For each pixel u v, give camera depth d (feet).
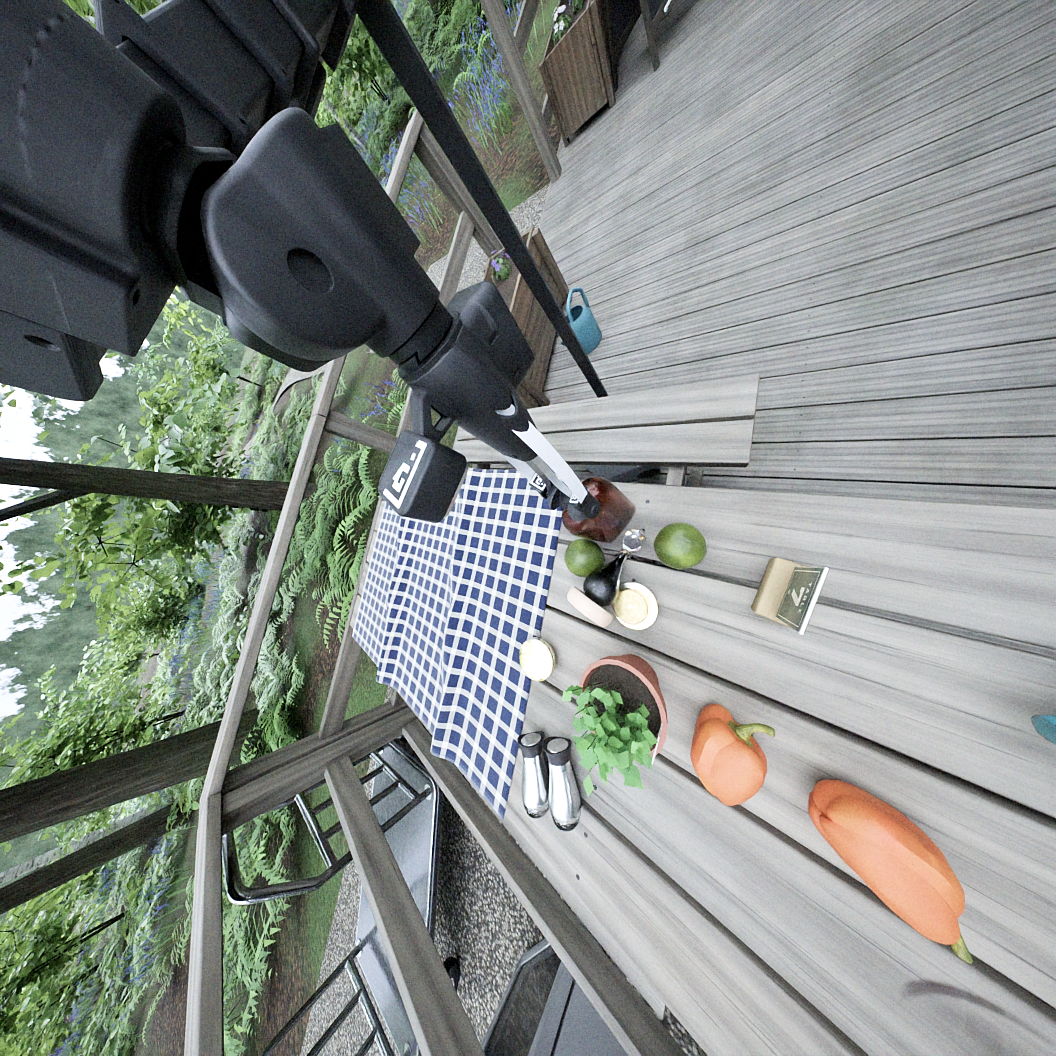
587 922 1.947
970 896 0.677
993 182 2.337
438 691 2.099
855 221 2.904
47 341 0.249
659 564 1.446
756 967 0.872
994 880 0.663
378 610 2.972
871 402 2.561
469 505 2.242
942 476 2.211
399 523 3.074
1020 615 0.719
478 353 0.411
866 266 2.776
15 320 0.224
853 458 2.565
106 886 30.443
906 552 0.865
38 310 0.220
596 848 1.232
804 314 3.034
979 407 2.159
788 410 2.955
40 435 9.524
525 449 0.580
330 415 3.380
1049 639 0.686
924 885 0.613
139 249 0.213
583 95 5.893
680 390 2.355
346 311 0.292
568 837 1.316
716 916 0.952
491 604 1.945
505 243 1.658
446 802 4.800
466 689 1.913
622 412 2.666
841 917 0.792
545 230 6.616
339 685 3.946
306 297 0.263
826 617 0.947
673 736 1.148
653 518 1.394
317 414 3.236
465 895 4.170
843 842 0.704
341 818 3.042
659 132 4.969
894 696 0.821
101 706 18.131
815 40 3.547
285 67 0.586
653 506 1.407
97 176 0.168
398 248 0.306
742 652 1.069
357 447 10.092
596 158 5.980
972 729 0.728
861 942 0.761
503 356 0.467
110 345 0.256
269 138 0.211
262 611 3.028
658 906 1.055
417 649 2.383
